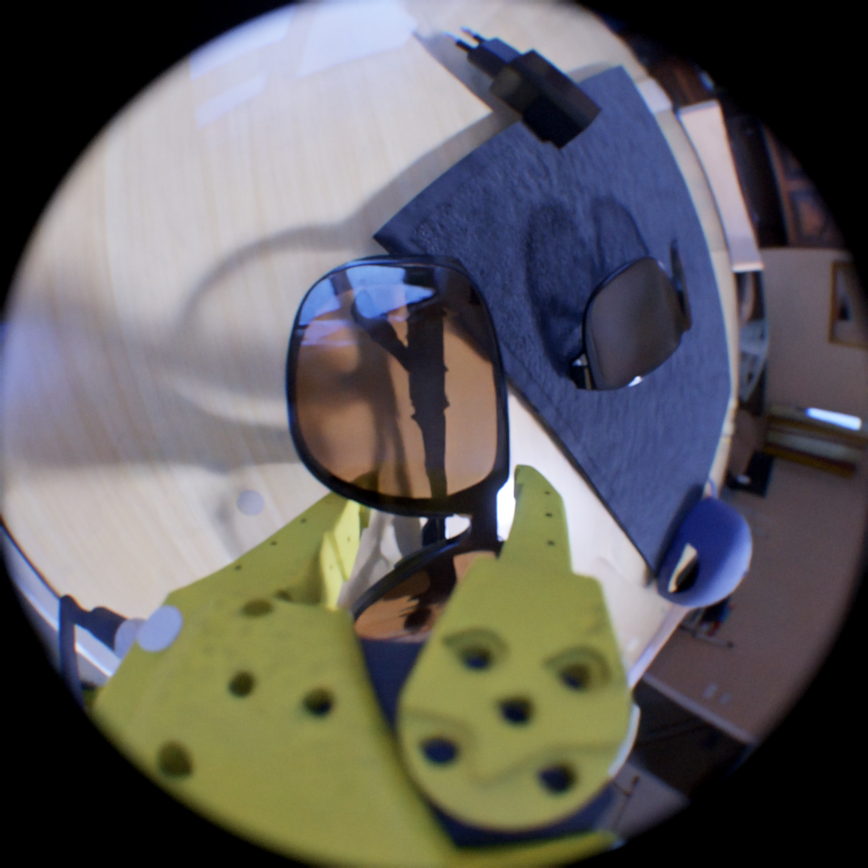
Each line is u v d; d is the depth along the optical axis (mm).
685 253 224
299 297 91
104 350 61
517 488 82
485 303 83
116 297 59
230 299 80
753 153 823
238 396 87
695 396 279
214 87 51
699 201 281
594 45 135
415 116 92
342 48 66
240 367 86
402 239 93
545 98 87
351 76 74
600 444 176
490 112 107
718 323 317
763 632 1596
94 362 59
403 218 92
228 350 83
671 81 675
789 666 1184
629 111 153
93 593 63
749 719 1151
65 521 57
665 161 192
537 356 134
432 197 95
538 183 117
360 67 74
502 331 122
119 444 68
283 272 86
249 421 91
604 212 146
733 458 2061
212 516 88
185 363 77
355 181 90
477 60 79
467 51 78
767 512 2224
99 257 52
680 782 1767
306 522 68
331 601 63
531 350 132
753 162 871
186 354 76
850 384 1187
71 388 56
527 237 119
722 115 777
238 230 75
